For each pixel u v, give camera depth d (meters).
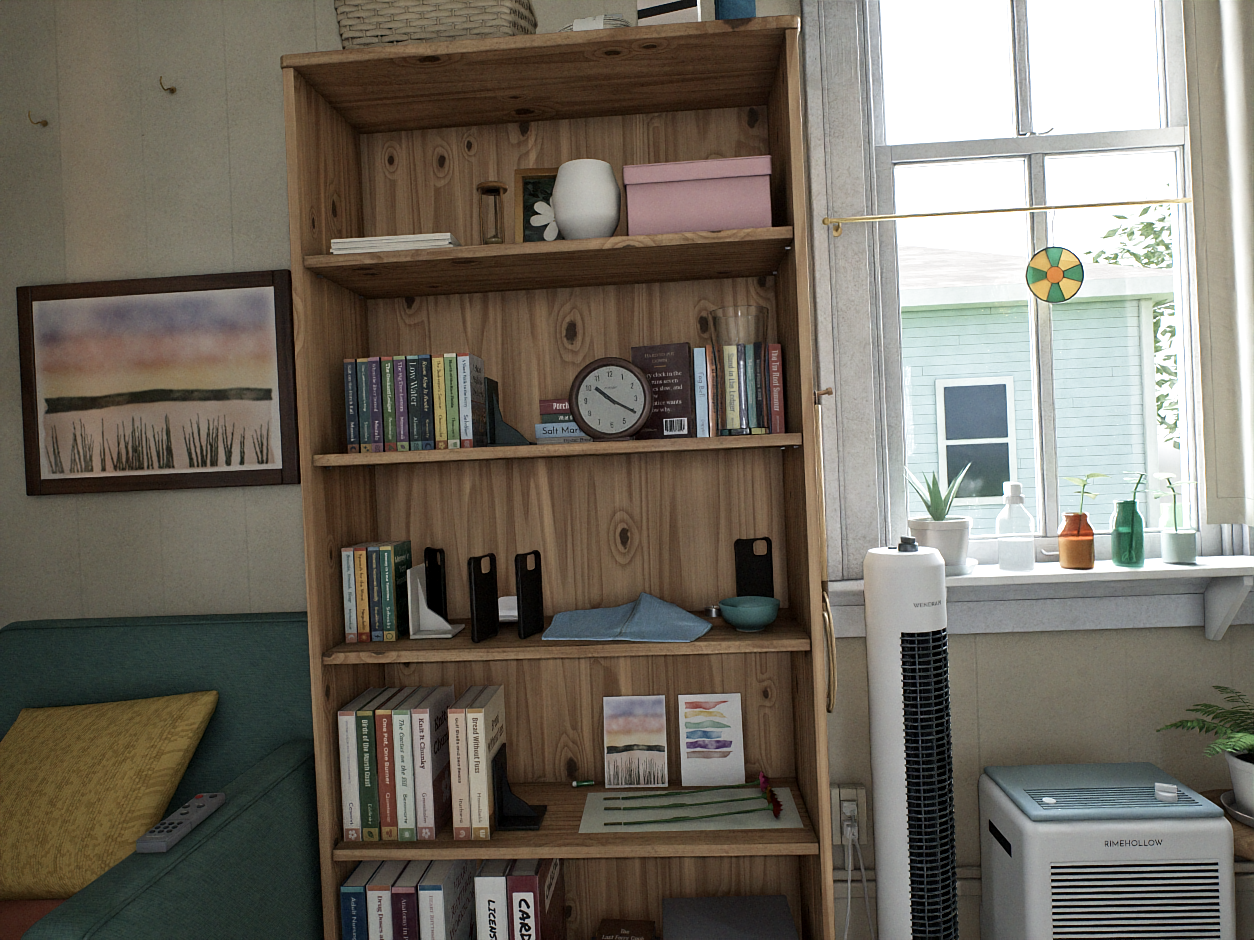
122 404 1.705
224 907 1.123
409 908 1.373
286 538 1.701
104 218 1.718
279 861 1.276
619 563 1.626
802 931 1.602
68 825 1.246
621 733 1.612
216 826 1.146
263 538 1.704
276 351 1.683
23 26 1.724
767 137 1.598
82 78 1.717
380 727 1.408
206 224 1.704
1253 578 1.538
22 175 1.728
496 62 1.380
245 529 1.706
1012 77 1.674
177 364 1.697
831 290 1.601
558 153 1.624
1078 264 1.545
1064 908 1.249
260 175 1.696
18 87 1.726
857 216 1.603
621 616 1.527
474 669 1.646
